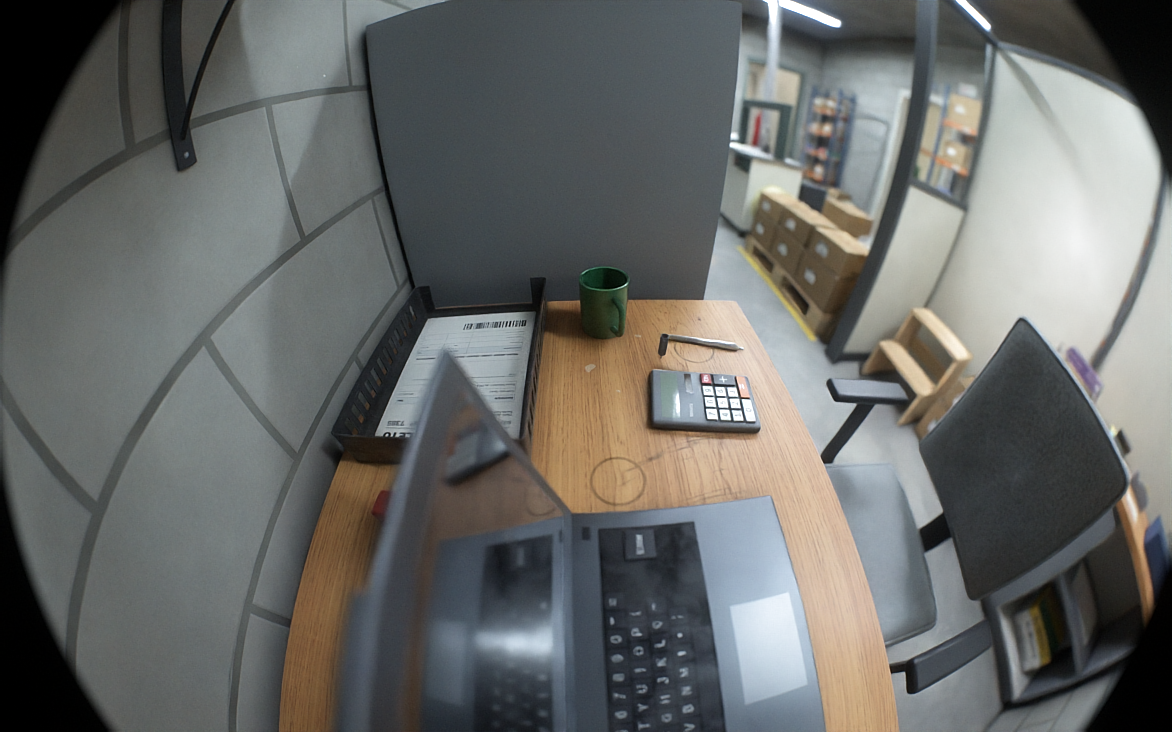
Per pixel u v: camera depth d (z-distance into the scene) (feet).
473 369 1.667
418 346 1.803
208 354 0.629
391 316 1.924
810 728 0.516
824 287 5.645
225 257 0.663
